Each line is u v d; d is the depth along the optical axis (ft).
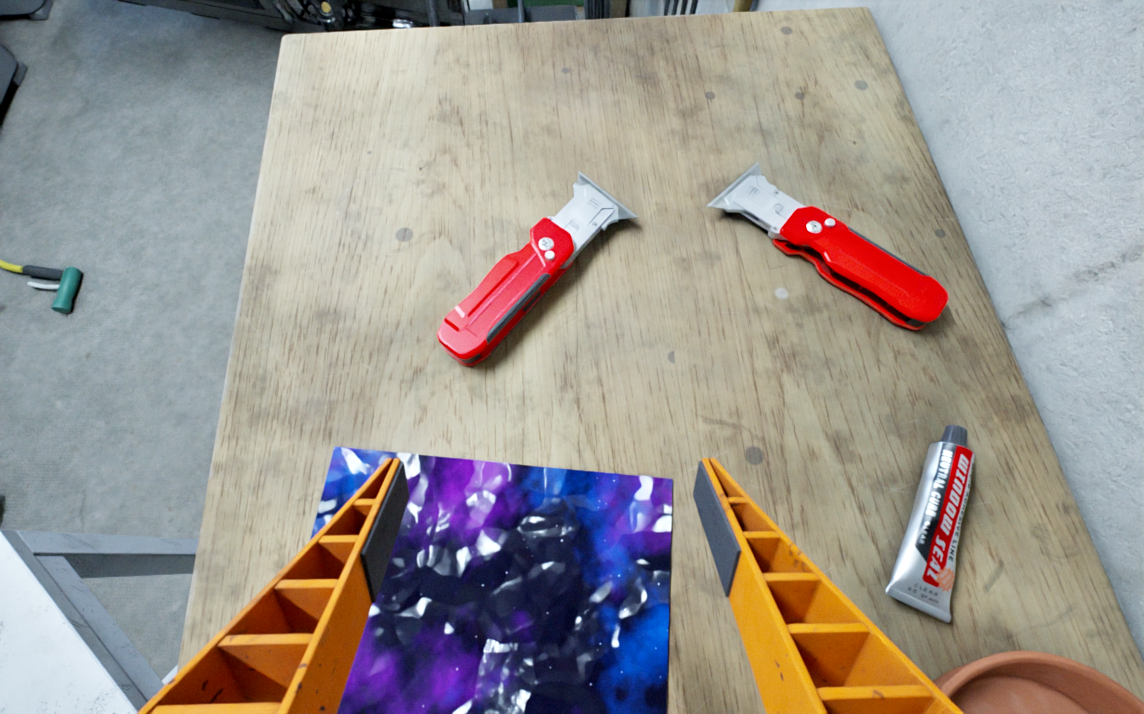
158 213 4.603
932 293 1.136
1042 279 1.108
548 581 0.978
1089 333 1.021
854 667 0.362
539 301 1.197
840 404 1.115
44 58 5.264
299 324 1.170
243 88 5.145
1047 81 1.065
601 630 0.949
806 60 1.484
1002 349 1.165
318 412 1.098
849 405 1.115
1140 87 0.903
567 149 1.359
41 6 5.423
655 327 1.177
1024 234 1.141
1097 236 0.991
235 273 4.393
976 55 1.231
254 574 0.983
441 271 1.223
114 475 3.781
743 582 0.404
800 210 1.212
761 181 1.269
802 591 0.387
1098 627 0.965
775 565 0.431
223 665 0.327
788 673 0.328
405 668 0.924
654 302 1.199
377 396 1.111
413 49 1.484
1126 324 0.954
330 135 1.368
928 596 0.942
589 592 0.972
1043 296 1.110
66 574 1.498
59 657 1.326
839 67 1.475
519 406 1.107
